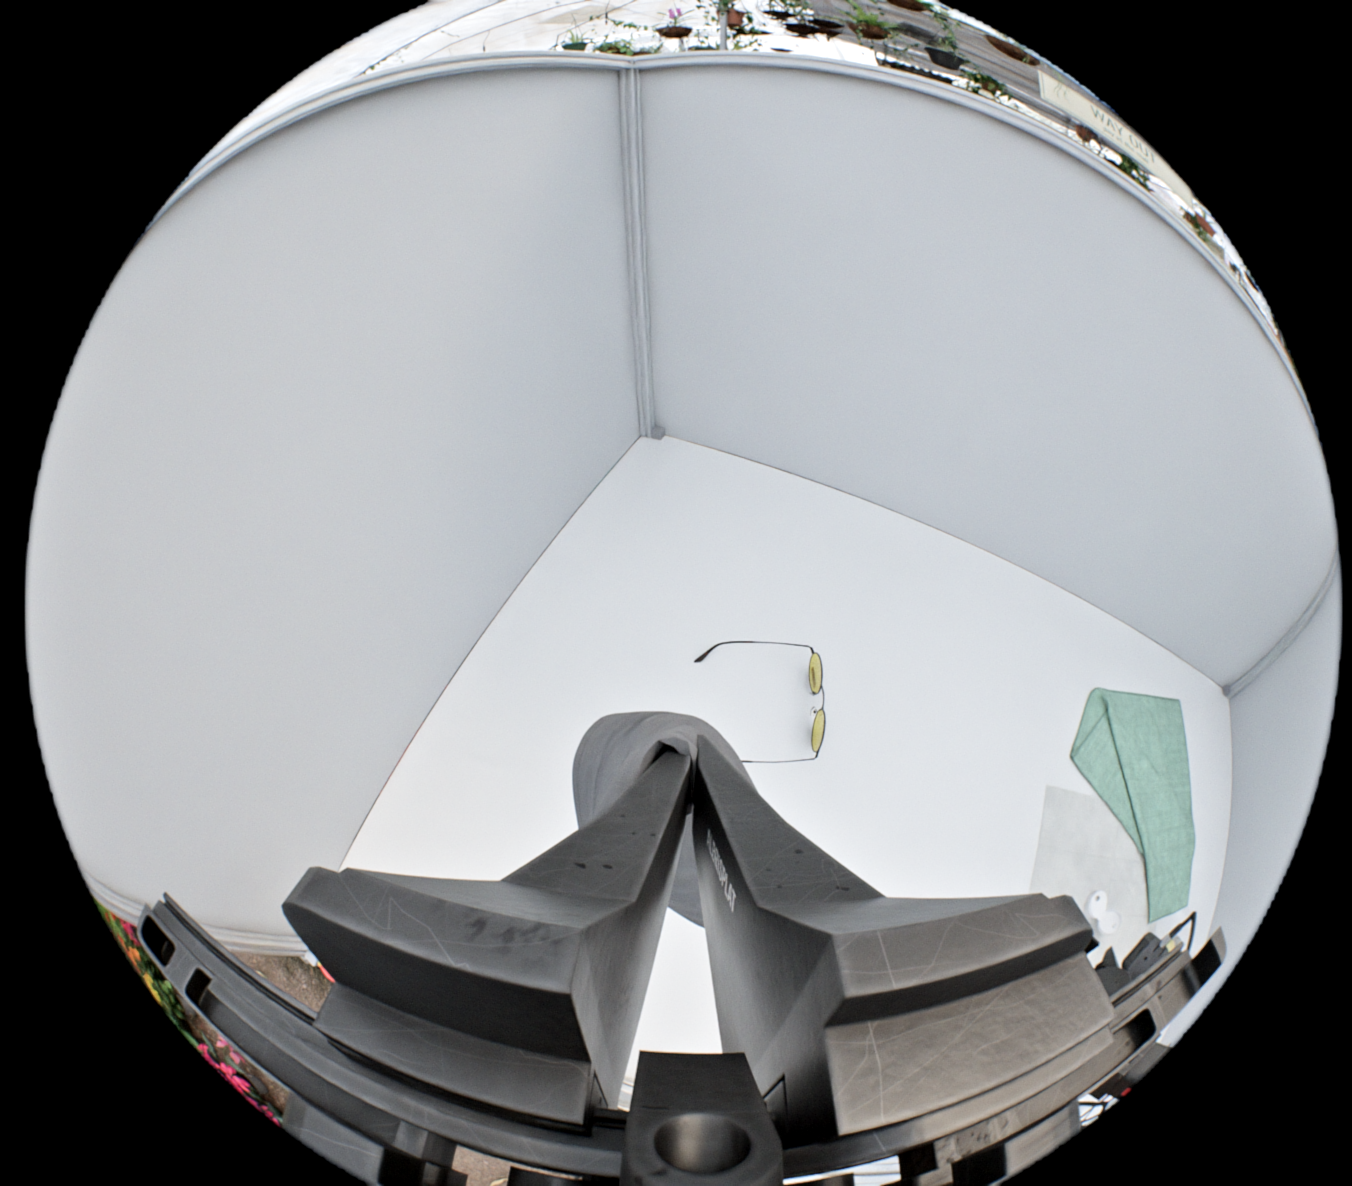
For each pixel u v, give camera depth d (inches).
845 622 24.13
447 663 21.74
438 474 16.89
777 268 19.43
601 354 23.67
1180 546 17.20
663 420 31.22
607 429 27.82
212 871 9.00
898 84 8.37
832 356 22.28
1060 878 15.82
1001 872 16.64
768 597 24.97
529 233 14.57
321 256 7.75
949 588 25.29
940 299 16.83
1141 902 13.58
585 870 2.09
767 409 27.00
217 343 6.19
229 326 6.28
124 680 5.81
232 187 3.20
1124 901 14.02
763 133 13.35
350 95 3.72
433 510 17.42
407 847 17.70
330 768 15.49
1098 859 15.88
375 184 7.60
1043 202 9.91
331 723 15.17
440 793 19.26
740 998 1.97
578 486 27.47
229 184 2.99
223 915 9.09
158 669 7.17
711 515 28.06
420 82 5.48
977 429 21.19
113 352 2.64
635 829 2.52
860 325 20.08
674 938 16.22
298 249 6.89
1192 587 18.07
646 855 2.27
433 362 14.08
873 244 16.22
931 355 19.43
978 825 18.07
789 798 19.43
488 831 18.46
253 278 6.12
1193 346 9.36
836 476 28.63
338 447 11.94
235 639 10.10
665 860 2.74
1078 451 18.36
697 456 30.96
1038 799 18.35
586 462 27.20
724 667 22.86
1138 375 13.03
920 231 14.55
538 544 25.91
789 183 15.26
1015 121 6.86
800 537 27.18
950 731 20.73
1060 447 18.91
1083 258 10.80
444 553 19.01
